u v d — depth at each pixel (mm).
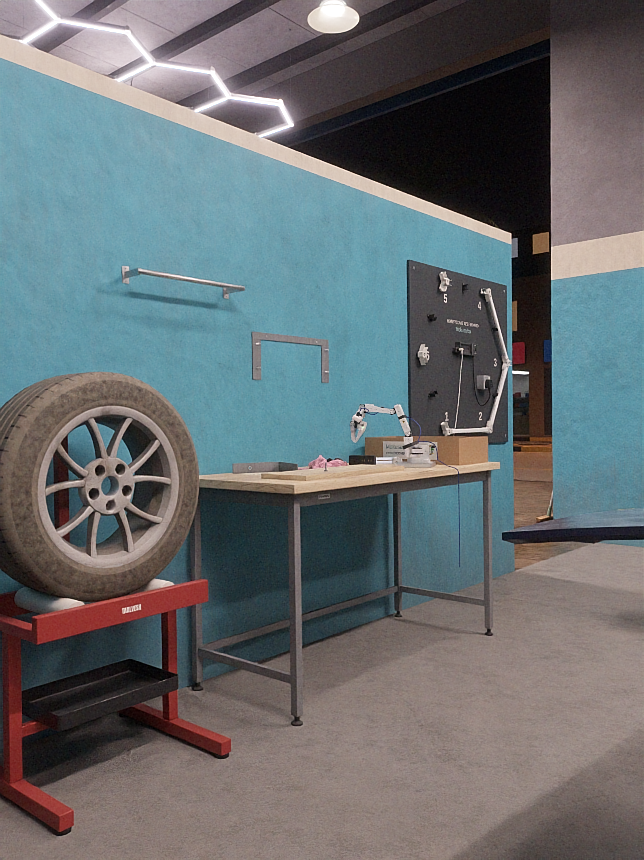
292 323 3290
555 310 6127
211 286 2939
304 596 3349
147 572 2227
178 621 2816
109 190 2593
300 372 3330
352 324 3611
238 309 3047
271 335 3186
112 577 2135
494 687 2792
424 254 4088
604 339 5871
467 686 2805
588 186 5931
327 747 2302
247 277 3085
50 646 2427
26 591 2156
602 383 5888
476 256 4518
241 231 3060
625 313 5763
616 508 5839
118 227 2619
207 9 6925
